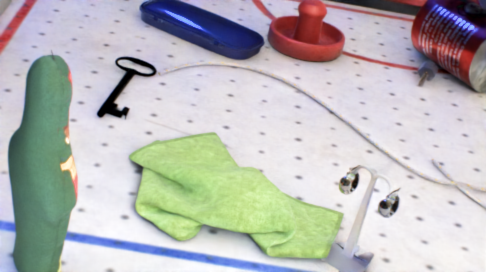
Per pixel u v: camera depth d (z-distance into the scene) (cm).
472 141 100.2
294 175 87.7
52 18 109.9
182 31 110.2
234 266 73.8
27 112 61.4
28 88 60.8
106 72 99.9
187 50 108.4
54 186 61.5
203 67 105.1
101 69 100.4
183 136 90.6
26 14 109.7
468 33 108.9
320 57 111.2
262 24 119.4
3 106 89.8
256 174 80.4
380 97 106.1
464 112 106.4
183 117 94.0
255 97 100.7
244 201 77.1
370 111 102.5
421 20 114.5
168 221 75.7
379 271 76.5
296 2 128.5
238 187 77.8
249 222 76.2
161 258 73.2
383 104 104.6
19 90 93.2
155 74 101.5
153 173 82.2
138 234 75.4
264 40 114.9
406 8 138.6
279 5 126.4
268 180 79.9
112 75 99.5
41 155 61.4
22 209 63.9
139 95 96.6
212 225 76.4
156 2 113.1
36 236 64.2
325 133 96.2
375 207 85.2
